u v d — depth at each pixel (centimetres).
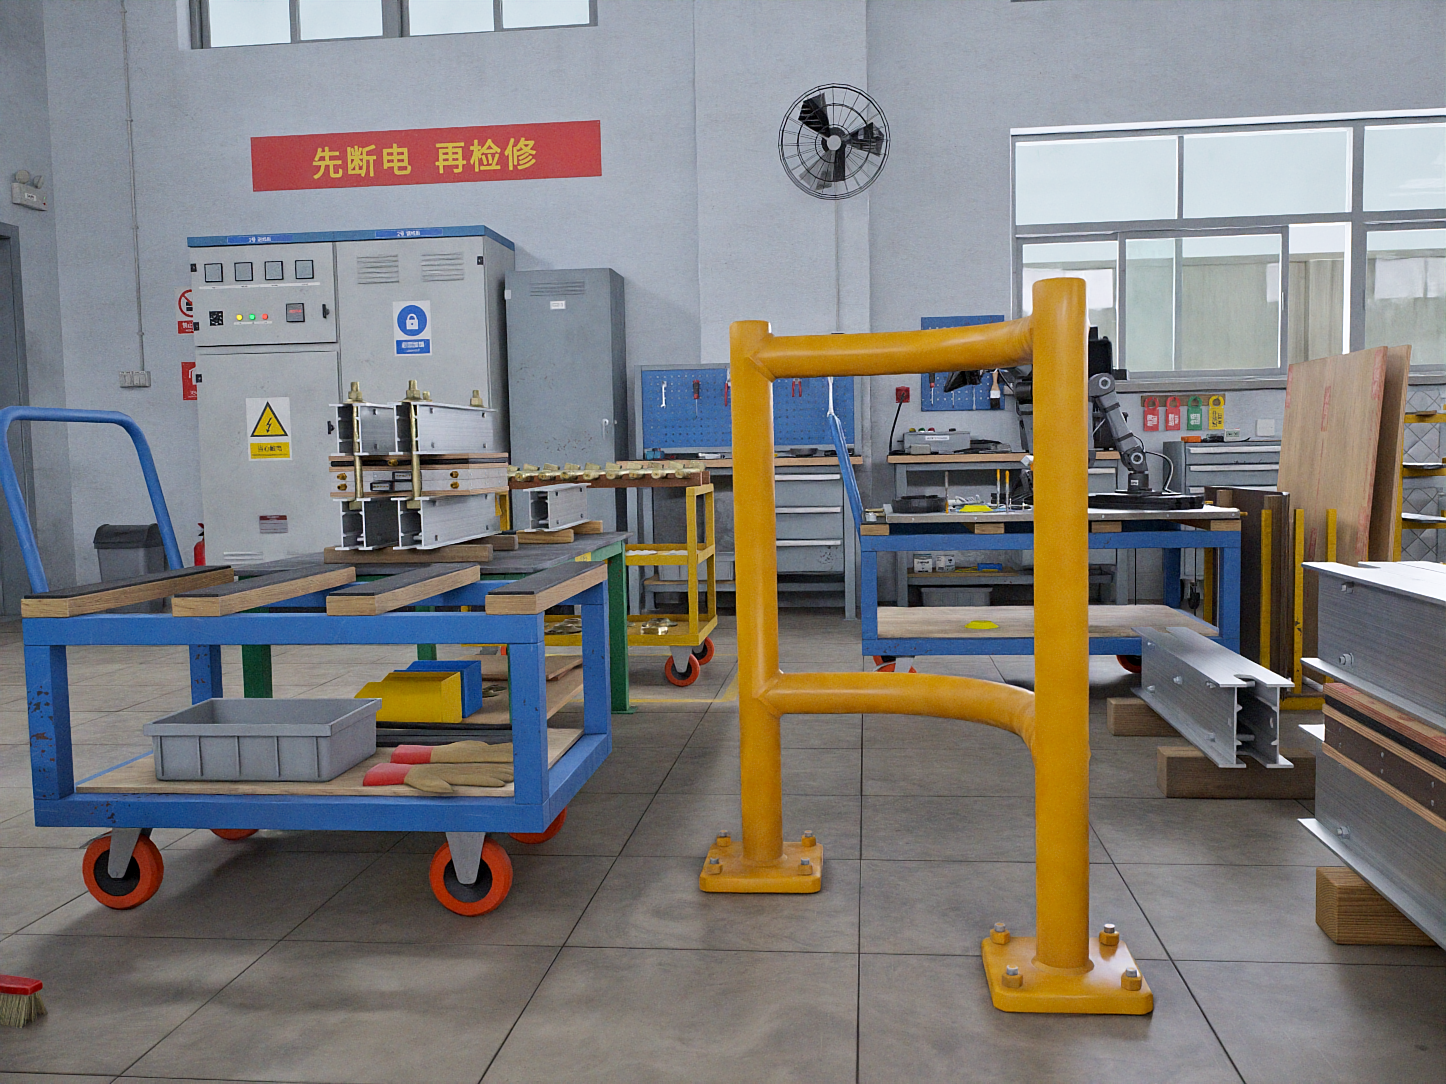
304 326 685.3
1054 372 191.9
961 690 241.1
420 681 331.9
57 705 236.6
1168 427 693.7
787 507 643.4
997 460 649.9
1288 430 470.2
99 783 243.3
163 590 265.2
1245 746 312.2
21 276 723.9
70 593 236.6
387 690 317.7
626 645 424.4
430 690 316.5
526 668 225.0
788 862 255.3
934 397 707.5
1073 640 195.0
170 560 287.5
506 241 711.6
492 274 684.4
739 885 247.4
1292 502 460.5
